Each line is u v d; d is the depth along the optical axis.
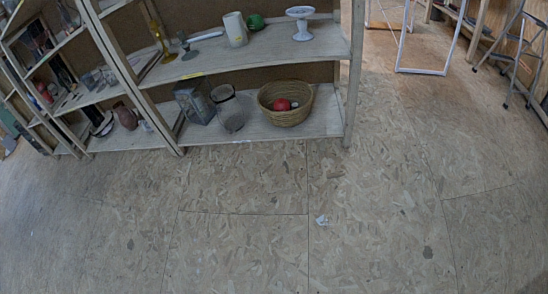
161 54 0.973
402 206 0.751
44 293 0.599
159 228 0.864
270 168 0.982
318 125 0.963
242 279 0.689
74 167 1.261
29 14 0.519
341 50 0.644
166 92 1.255
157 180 1.043
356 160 0.929
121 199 0.998
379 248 0.673
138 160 1.164
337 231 0.750
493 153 0.766
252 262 0.727
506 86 1.044
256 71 1.123
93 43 0.930
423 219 0.694
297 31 0.788
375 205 0.782
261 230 0.804
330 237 0.741
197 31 0.939
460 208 0.669
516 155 0.707
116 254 0.790
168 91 1.249
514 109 0.894
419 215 0.709
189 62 0.774
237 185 0.953
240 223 0.836
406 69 1.252
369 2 1.560
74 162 1.301
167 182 1.024
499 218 0.570
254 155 1.044
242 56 0.715
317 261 0.693
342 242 0.719
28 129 1.038
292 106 1.038
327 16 0.853
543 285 0.255
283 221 0.814
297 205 0.847
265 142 1.084
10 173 1.568
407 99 1.115
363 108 1.123
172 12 0.849
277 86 1.055
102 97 0.795
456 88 1.112
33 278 0.652
